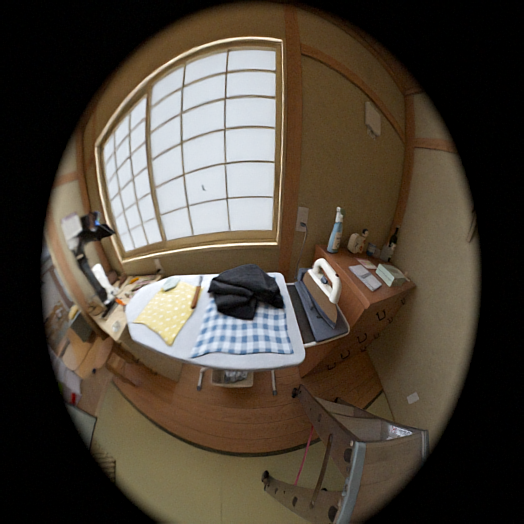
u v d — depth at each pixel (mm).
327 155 351
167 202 442
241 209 534
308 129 294
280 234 569
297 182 431
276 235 596
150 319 263
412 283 299
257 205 529
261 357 235
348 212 501
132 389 353
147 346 195
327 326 297
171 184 397
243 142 358
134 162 245
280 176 430
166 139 255
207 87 157
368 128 194
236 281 377
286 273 705
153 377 554
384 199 408
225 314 323
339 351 479
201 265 642
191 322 291
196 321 296
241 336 275
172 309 315
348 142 287
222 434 417
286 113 255
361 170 353
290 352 241
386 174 308
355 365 712
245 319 317
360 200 451
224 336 271
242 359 229
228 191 478
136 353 310
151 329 237
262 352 245
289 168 398
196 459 226
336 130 268
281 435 433
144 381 481
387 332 551
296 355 235
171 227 524
